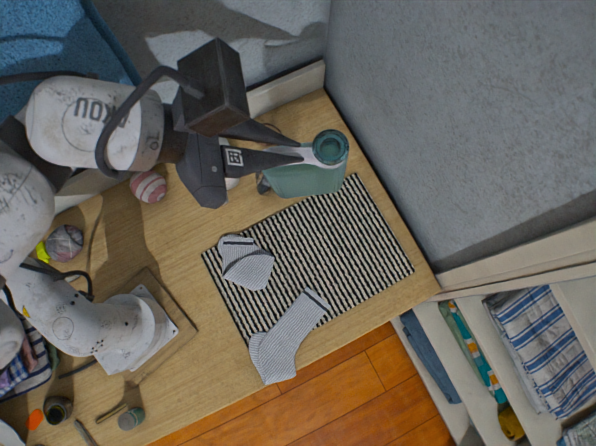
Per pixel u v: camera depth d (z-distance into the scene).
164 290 0.811
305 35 0.779
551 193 0.427
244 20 0.660
